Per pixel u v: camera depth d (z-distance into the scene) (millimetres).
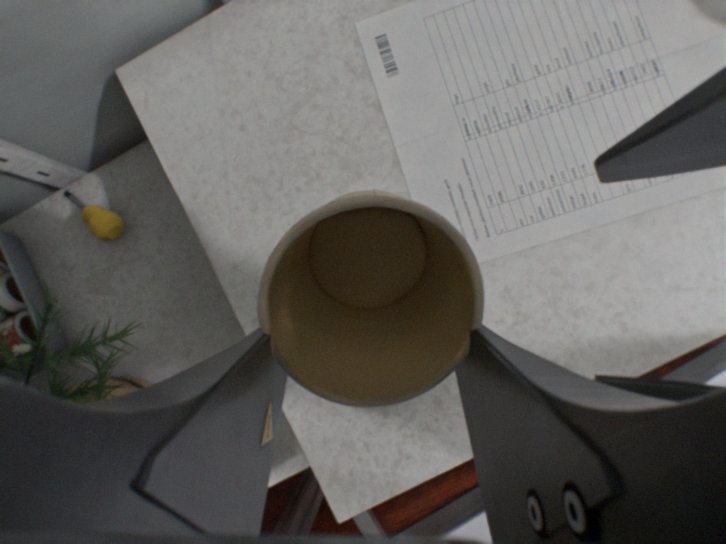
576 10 334
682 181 320
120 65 389
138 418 59
